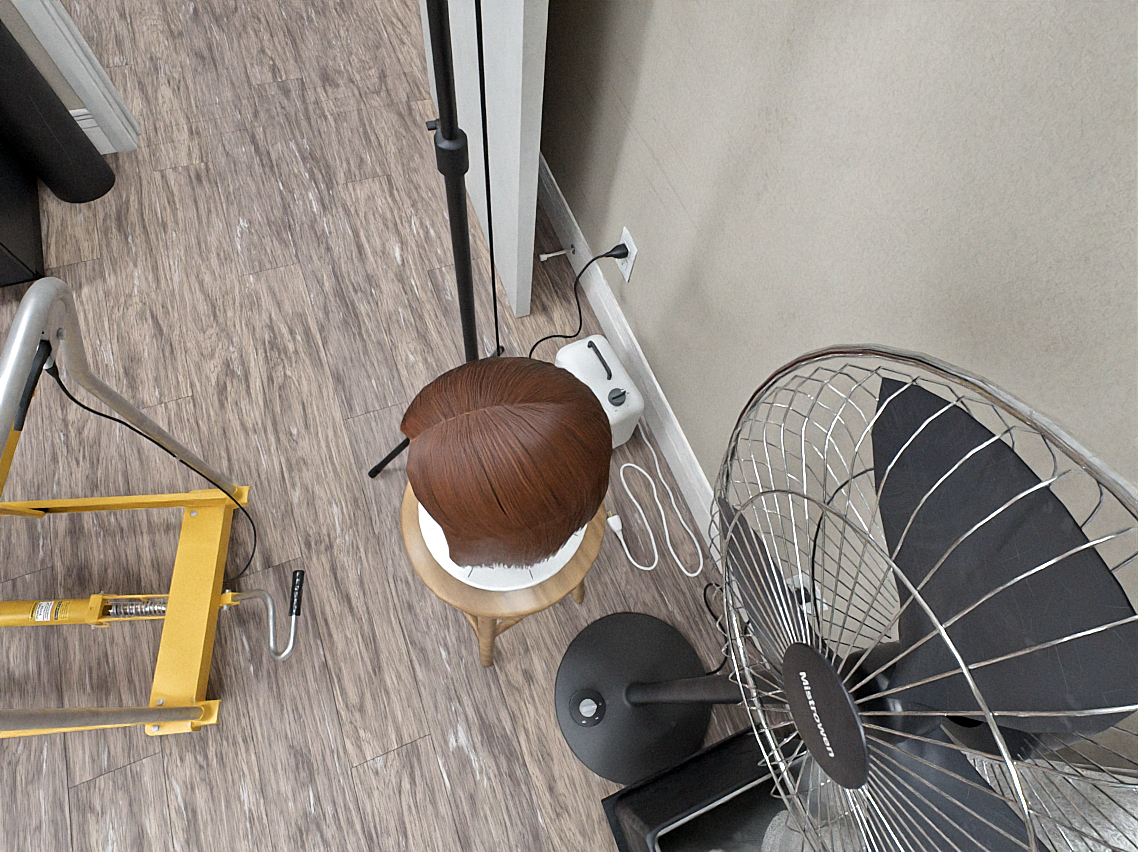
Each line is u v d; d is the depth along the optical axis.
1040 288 0.545
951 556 0.290
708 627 1.334
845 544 0.934
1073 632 0.223
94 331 1.479
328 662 1.226
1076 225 0.503
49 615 1.101
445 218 1.741
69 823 1.075
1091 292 0.507
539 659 1.270
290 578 1.286
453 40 1.400
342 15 2.067
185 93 1.841
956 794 0.327
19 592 1.221
